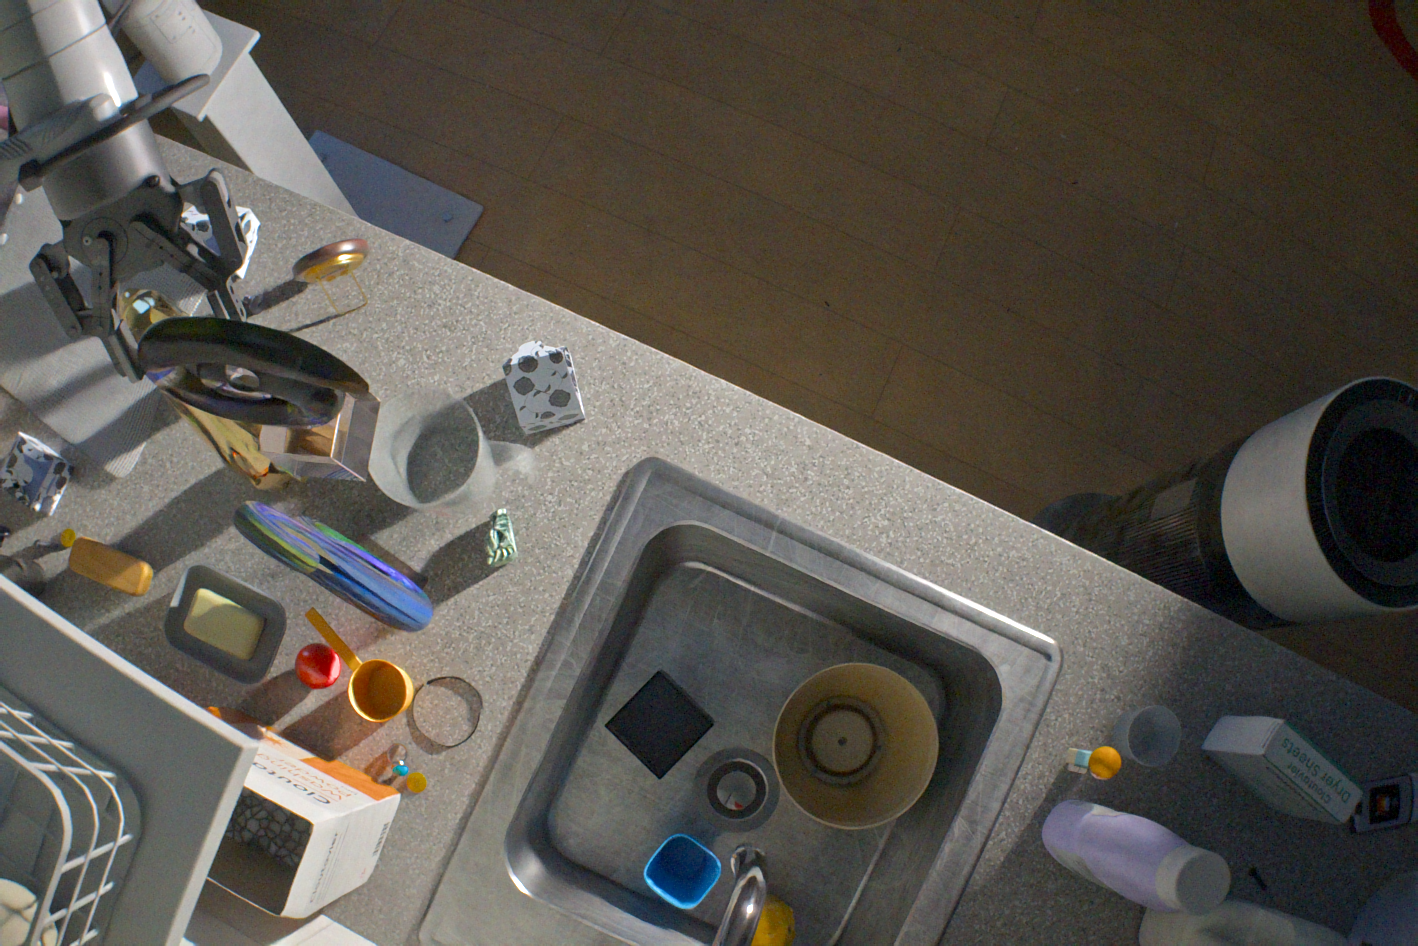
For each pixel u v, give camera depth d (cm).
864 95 208.4
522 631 100.3
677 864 112.6
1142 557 139.6
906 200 204.4
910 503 102.8
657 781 114.4
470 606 100.6
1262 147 208.6
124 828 46.2
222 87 128.0
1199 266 203.2
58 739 47.5
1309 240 205.0
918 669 116.9
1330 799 85.1
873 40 210.8
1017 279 201.9
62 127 48.9
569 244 202.0
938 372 198.4
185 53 120.7
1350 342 201.1
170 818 46.9
